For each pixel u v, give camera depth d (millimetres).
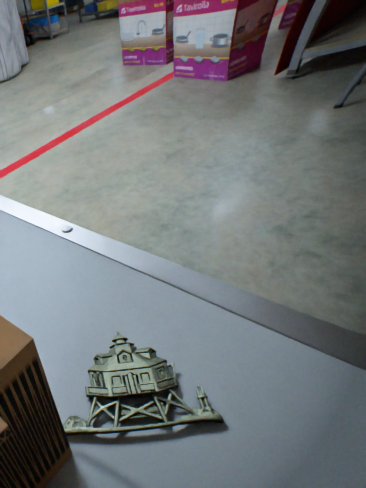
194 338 138
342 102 1886
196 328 142
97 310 161
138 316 153
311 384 116
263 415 112
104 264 184
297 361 122
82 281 177
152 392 121
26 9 5939
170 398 119
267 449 105
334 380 117
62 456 111
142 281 168
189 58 2807
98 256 190
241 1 2379
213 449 107
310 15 2191
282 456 104
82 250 197
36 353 84
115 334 148
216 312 145
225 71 2609
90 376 133
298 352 125
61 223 222
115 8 6769
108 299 164
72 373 139
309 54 2254
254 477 101
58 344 151
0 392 79
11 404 83
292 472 102
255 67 2720
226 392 119
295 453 104
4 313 172
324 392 114
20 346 80
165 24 3173
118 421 117
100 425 120
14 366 80
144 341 142
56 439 104
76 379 136
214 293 152
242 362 126
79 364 141
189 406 118
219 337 136
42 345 152
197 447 108
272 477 101
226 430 110
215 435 110
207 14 2542
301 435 107
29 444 95
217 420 111
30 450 96
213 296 151
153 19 3228
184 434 112
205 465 104
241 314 141
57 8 9207
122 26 3486
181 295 156
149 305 156
